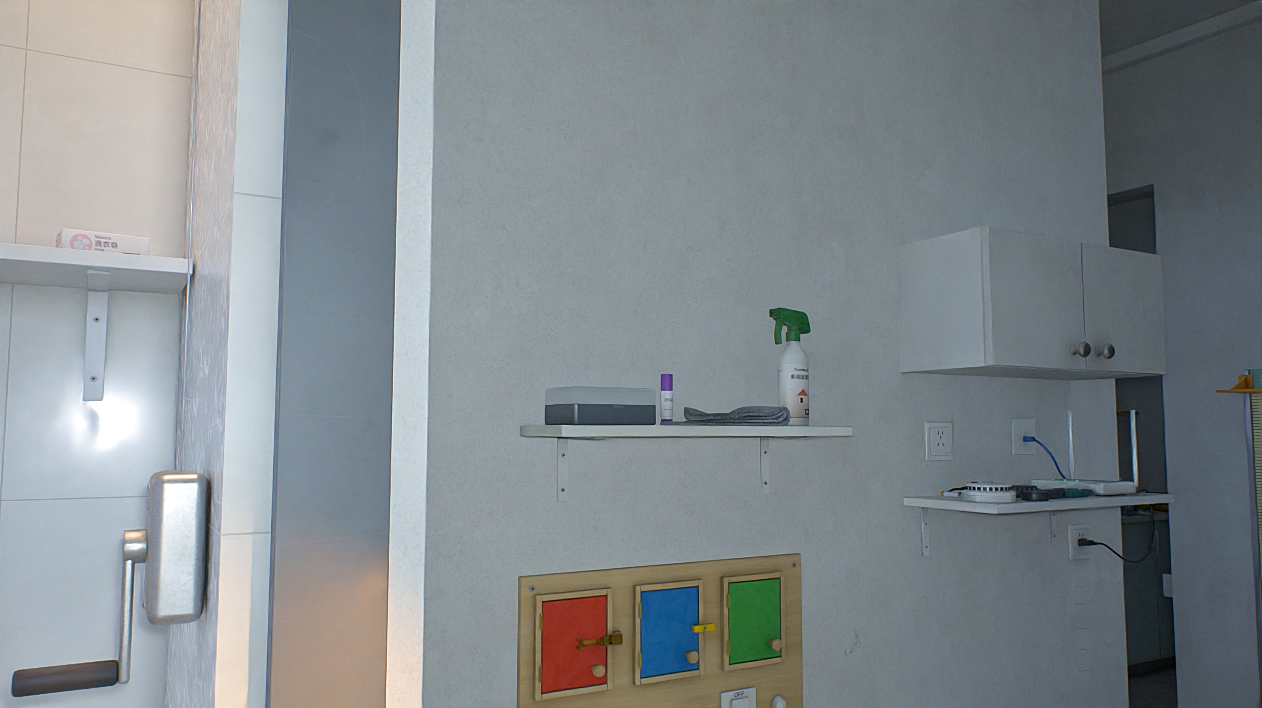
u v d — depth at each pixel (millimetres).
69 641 1208
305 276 818
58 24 1252
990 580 2106
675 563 1677
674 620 1645
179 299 1303
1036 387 2237
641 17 1733
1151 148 3380
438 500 1471
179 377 1280
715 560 1717
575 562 1584
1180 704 3207
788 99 1903
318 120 834
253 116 828
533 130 1603
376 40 866
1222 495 3117
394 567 862
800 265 1887
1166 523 5008
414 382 885
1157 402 5505
